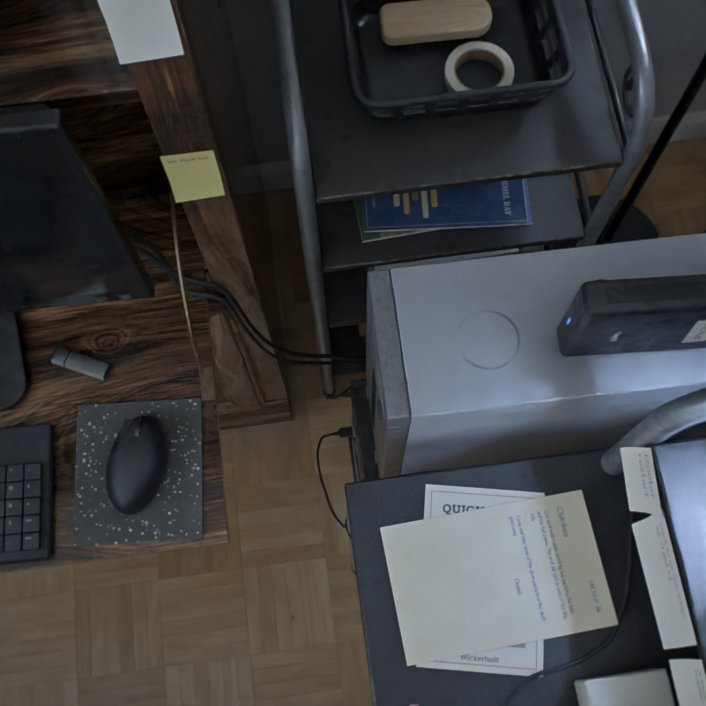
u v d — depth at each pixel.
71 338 1.080
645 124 1.011
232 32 1.480
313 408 1.788
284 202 1.938
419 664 0.924
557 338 0.922
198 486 1.017
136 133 1.171
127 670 1.633
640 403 0.955
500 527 0.967
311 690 1.618
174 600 1.672
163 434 1.025
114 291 0.978
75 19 0.800
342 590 1.674
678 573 0.811
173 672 1.631
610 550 0.962
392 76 1.096
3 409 1.041
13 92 0.776
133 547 0.999
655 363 0.912
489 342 0.922
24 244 0.857
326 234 1.248
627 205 1.700
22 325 1.087
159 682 1.626
